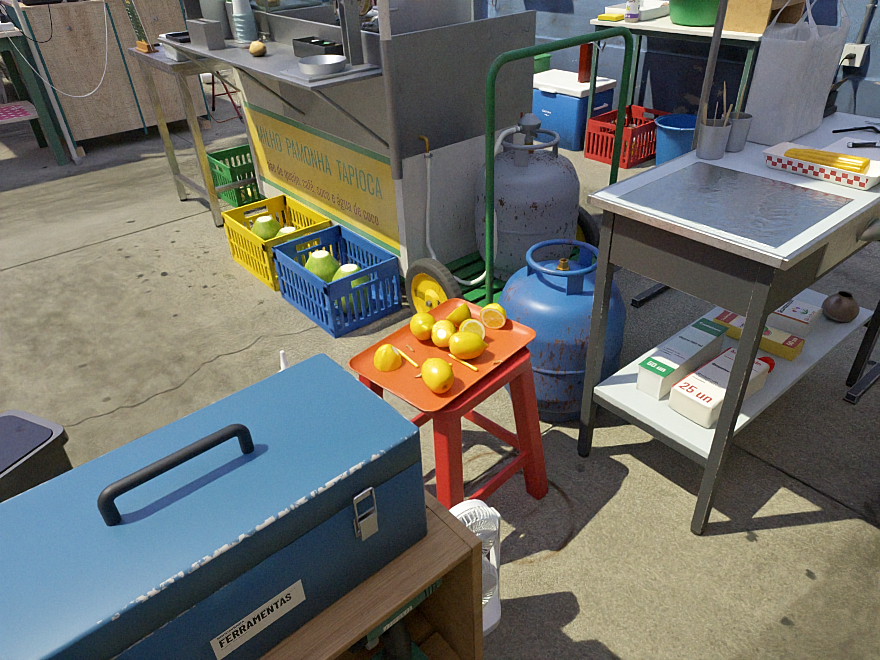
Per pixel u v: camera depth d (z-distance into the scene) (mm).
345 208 2472
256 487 646
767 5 2770
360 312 2385
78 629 527
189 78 4315
